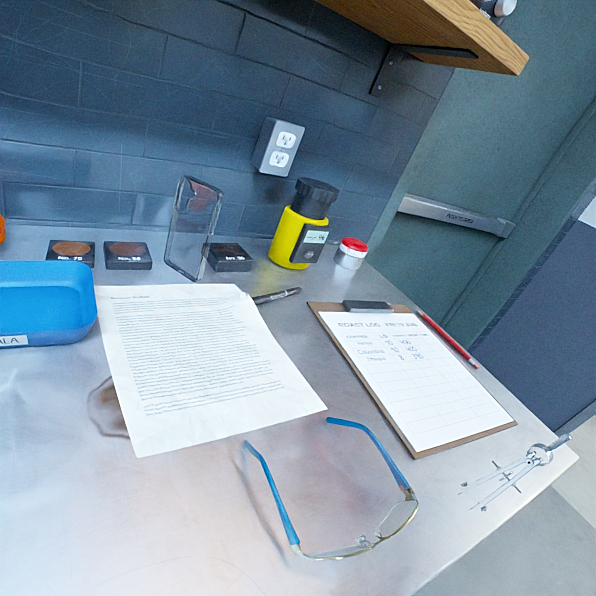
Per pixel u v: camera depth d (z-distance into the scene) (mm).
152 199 618
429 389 498
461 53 488
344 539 281
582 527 1400
